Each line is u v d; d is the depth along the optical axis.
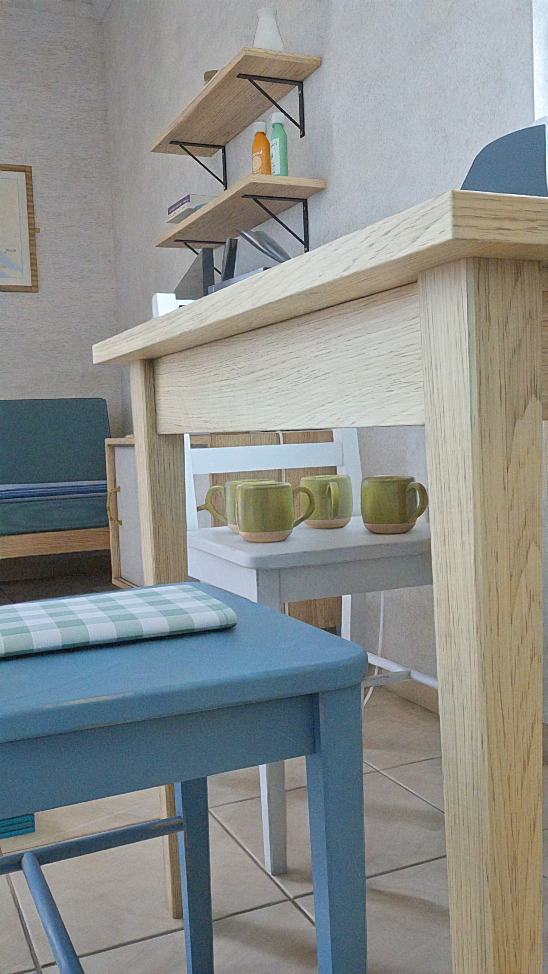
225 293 0.749
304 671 0.656
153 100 3.514
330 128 2.251
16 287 3.993
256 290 0.691
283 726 0.675
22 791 0.598
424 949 1.093
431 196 1.879
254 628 0.787
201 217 2.544
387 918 1.165
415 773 1.642
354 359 0.670
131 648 0.734
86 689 0.622
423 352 0.560
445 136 1.823
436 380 0.549
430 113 1.864
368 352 0.651
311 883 1.262
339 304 0.687
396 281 0.590
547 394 0.559
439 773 1.637
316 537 1.417
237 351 0.876
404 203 1.972
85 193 4.117
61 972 0.751
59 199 4.071
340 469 1.752
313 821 0.700
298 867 1.309
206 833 1.030
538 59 1.584
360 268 0.547
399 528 1.411
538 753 0.553
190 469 1.609
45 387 4.080
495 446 0.526
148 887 1.269
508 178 0.760
